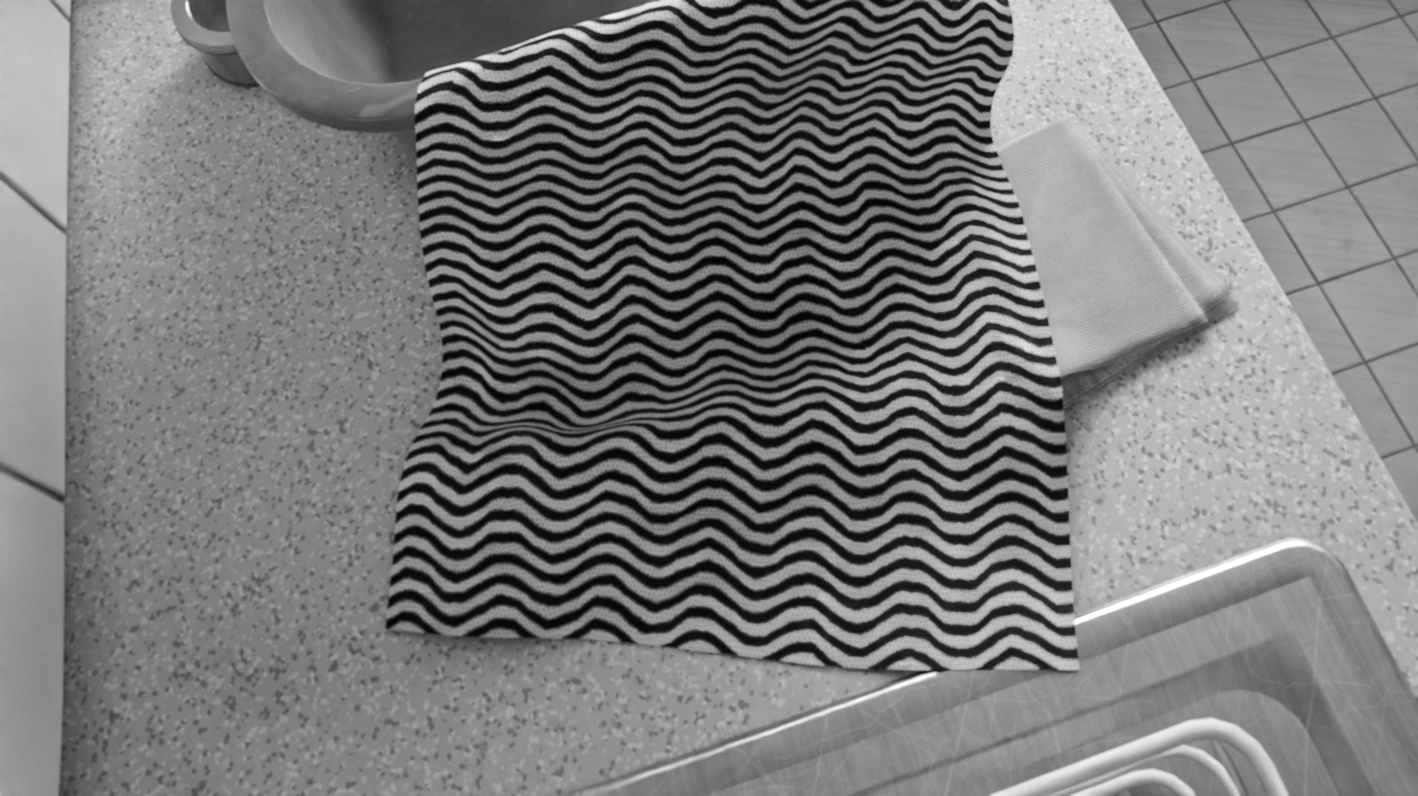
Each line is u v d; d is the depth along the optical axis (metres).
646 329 0.628
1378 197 1.621
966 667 0.548
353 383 0.649
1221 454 0.596
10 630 0.547
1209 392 0.613
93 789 0.552
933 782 0.529
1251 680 0.543
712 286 0.643
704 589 0.578
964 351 0.612
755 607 0.573
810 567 0.580
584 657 0.568
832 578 0.577
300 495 0.619
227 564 0.603
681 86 0.594
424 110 0.562
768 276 0.651
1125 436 0.604
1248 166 1.660
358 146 0.730
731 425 0.589
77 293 0.691
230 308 0.679
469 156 0.576
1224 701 0.541
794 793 0.529
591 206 0.611
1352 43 1.754
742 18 0.581
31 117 0.707
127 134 0.748
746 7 0.580
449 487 0.582
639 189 0.618
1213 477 0.590
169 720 0.565
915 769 0.531
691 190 0.627
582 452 0.579
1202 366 0.620
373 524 0.608
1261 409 0.606
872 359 0.623
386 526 0.607
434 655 0.573
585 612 0.573
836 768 0.533
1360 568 0.563
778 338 0.639
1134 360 0.623
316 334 0.666
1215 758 0.529
